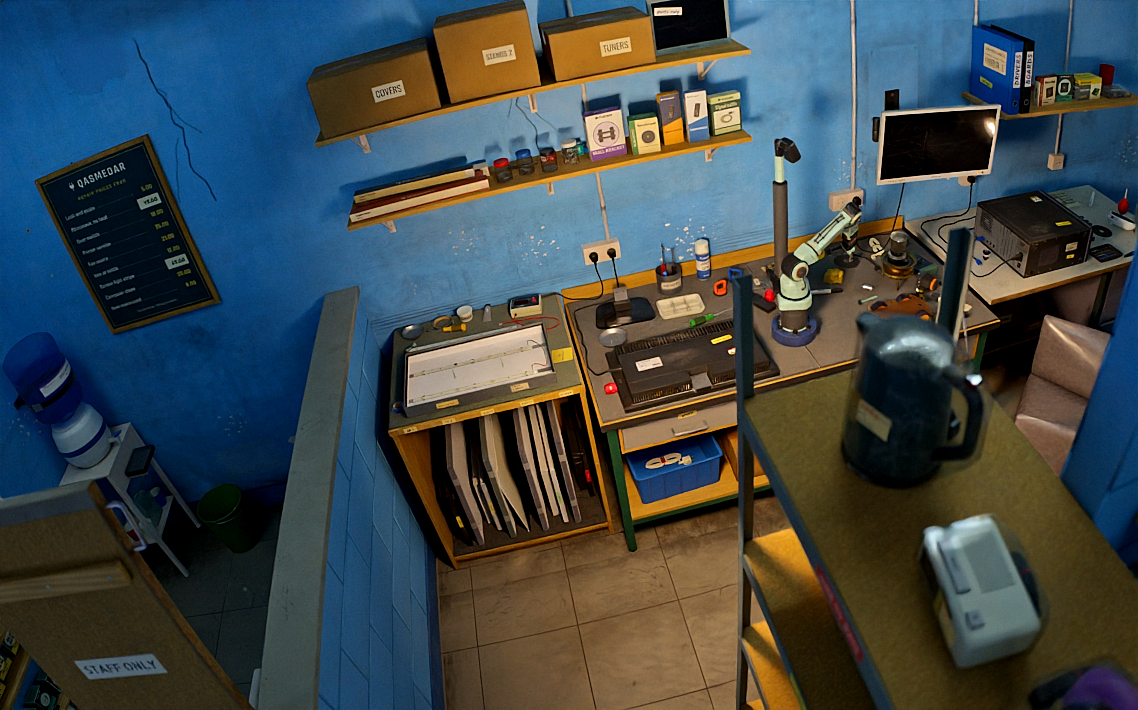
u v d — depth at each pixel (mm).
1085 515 816
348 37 2261
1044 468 896
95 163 2281
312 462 2019
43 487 2568
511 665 2573
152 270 2586
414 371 2690
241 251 2641
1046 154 3016
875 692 733
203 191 2466
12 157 2182
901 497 917
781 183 2345
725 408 2531
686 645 2530
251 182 2490
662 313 2842
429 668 2454
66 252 2462
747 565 1318
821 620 1185
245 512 3154
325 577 1703
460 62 2153
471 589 2886
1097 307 2775
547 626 2692
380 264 2794
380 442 2654
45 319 2603
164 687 1113
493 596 2843
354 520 2105
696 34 2308
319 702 1451
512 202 2744
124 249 2506
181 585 3077
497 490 2776
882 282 2780
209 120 2318
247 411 3085
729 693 2341
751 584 1317
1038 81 2504
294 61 2268
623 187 2789
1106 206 2961
